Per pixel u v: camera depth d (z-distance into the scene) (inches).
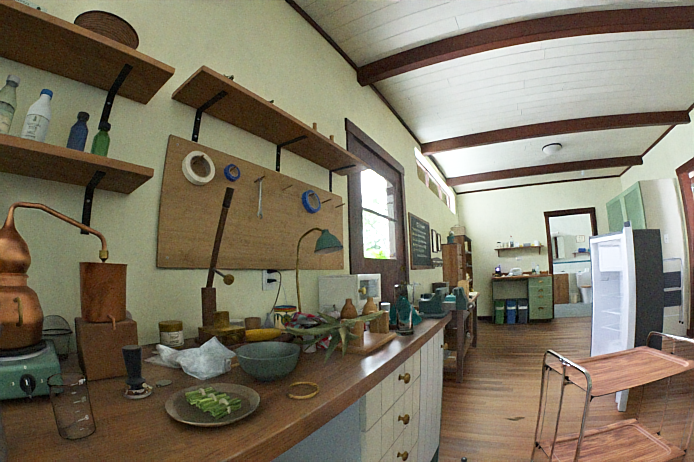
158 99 29.12
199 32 33.50
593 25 43.73
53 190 18.90
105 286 16.81
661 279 60.59
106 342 16.12
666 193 90.00
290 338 29.97
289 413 14.57
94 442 8.23
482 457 48.55
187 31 31.67
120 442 8.94
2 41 10.50
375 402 25.27
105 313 16.56
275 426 12.98
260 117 38.54
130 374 14.15
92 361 14.87
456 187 214.12
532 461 38.87
